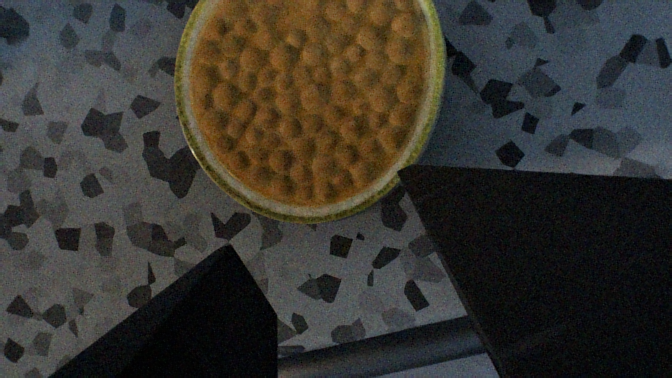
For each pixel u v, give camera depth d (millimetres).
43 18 138
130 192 135
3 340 142
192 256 133
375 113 108
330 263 127
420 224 123
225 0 113
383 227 125
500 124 120
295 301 129
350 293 126
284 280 129
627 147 115
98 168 137
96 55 136
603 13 116
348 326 126
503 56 119
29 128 140
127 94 135
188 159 132
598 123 116
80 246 138
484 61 120
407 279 124
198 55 114
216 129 113
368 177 108
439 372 282
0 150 141
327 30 109
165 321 59
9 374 142
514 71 119
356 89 108
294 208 111
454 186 58
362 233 125
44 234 140
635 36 115
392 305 125
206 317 66
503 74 119
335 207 110
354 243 126
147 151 134
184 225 133
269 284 130
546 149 118
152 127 134
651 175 115
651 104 114
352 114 109
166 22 133
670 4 113
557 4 117
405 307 124
